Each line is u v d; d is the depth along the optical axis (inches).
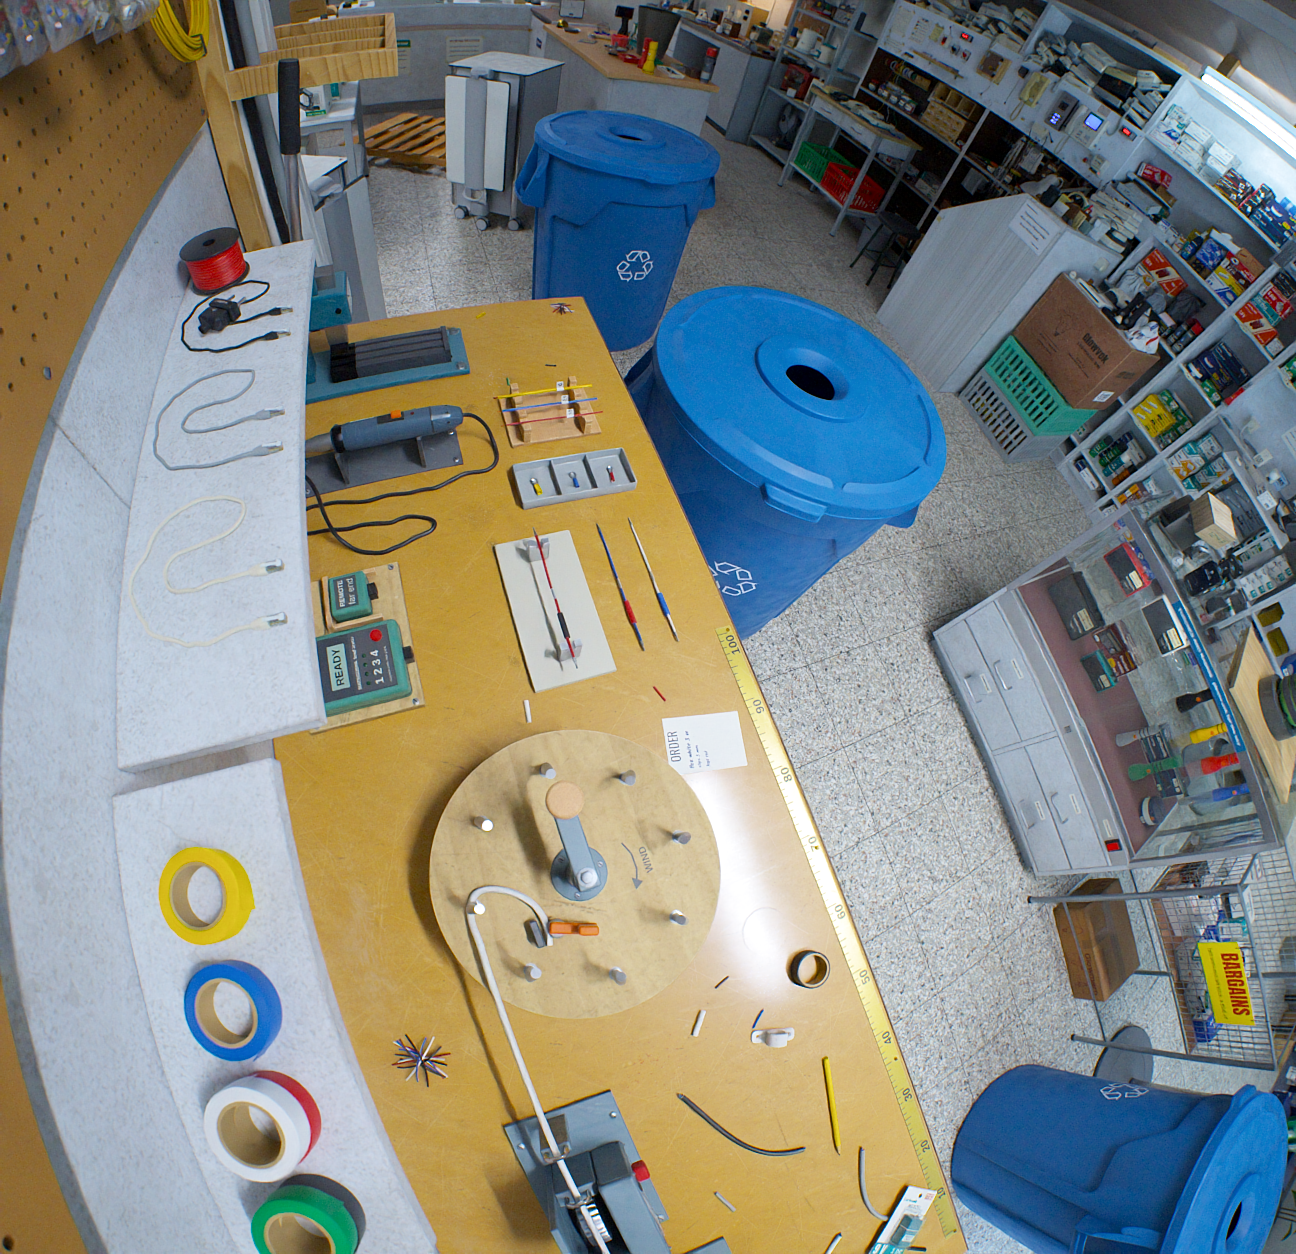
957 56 83.12
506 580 27.94
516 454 31.89
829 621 72.87
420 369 32.75
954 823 64.14
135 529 13.26
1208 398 68.78
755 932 23.43
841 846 59.98
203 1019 8.14
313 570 26.09
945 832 63.35
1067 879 63.88
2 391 6.75
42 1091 4.26
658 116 88.30
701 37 141.20
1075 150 72.22
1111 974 52.64
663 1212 16.40
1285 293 48.52
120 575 12.63
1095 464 97.65
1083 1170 28.90
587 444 33.34
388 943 19.89
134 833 9.79
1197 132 49.01
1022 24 67.06
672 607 29.77
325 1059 8.98
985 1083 49.24
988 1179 37.49
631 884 20.73
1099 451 96.38
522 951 18.72
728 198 127.25
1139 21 46.16
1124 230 67.49
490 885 19.55
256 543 14.14
